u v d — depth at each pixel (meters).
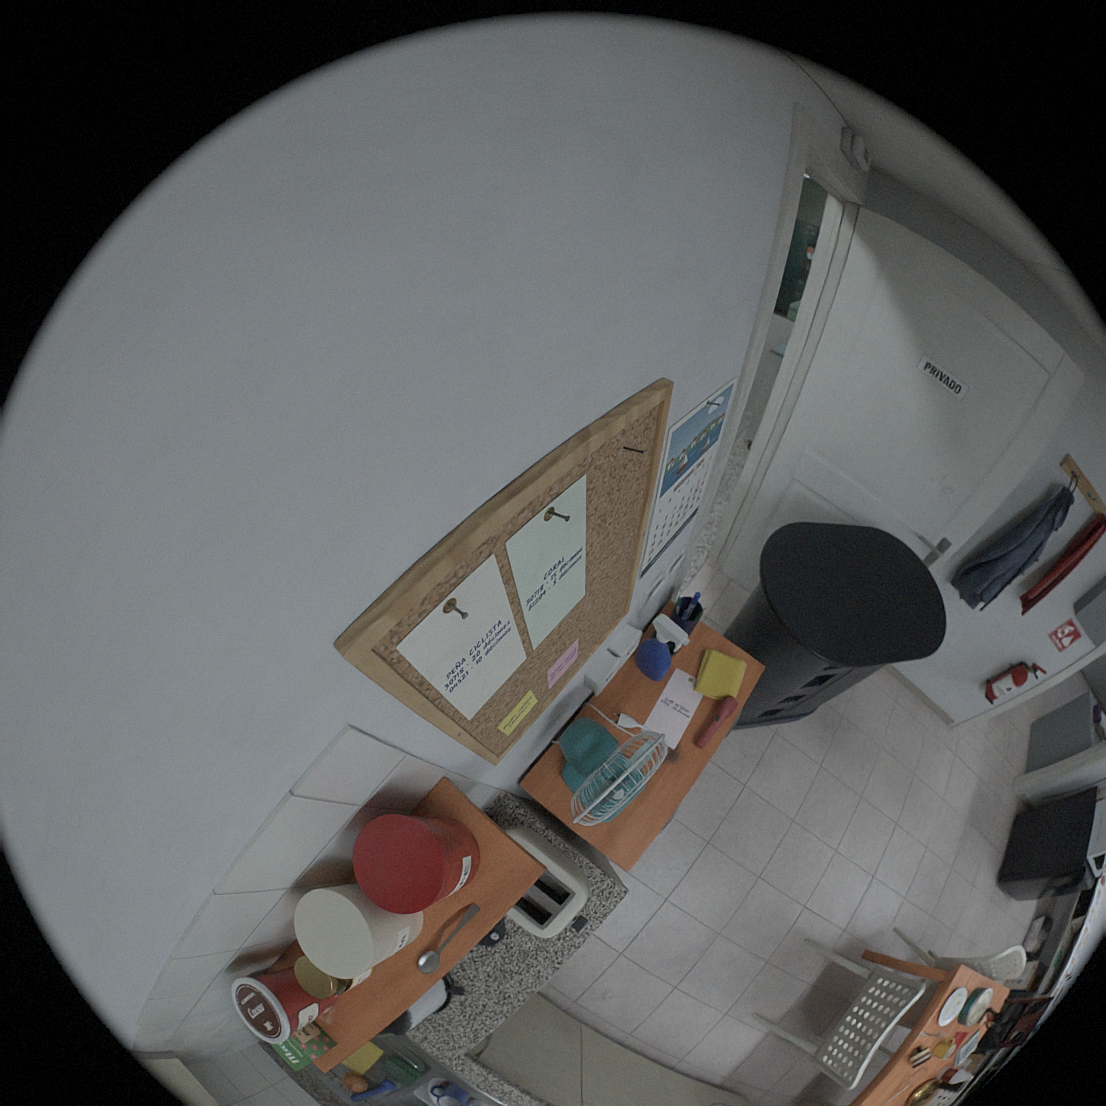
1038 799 1.258
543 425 0.272
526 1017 0.990
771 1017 1.142
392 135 0.056
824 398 1.131
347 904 0.298
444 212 0.106
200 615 0.134
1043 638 0.953
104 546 0.075
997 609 1.139
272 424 0.120
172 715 0.135
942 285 0.489
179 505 0.101
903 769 1.683
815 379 1.101
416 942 0.397
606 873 0.831
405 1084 0.487
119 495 0.073
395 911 0.299
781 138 0.159
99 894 0.080
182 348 0.066
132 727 0.112
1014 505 0.832
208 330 0.071
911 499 1.118
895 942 1.216
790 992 1.199
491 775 0.742
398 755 0.370
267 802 0.235
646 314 0.271
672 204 0.186
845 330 0.875
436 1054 0.573
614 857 0.870
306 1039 0.258
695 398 0.466
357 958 0.270
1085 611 0.643
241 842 0.222
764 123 0.130
